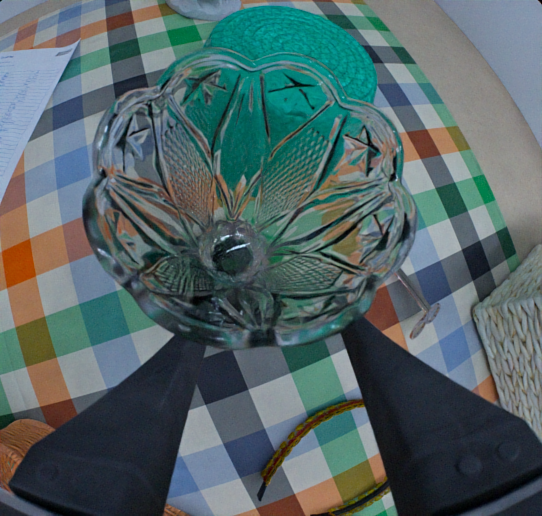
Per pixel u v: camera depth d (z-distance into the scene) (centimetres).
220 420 29.6
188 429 28.9
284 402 31.1
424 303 33.0
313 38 26.9
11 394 25.6
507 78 50.1
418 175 39.8
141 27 38.1
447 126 43.4
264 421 30.3
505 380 32.2
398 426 5.3
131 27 37.8
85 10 37.5
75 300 29.5
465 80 48.3
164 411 6.4
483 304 35.6
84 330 29.0
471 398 5.4
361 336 8.6
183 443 28.5
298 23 27.0
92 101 34.2
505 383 32.8
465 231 39.5
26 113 32.2
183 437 28.6
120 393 6.6
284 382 31.5
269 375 31.4
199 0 36.8
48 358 27.6
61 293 29.3
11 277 28.3
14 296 28.0
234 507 27.6
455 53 50.3
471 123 45.2
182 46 38.2
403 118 41.7
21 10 35.4
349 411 32.0
